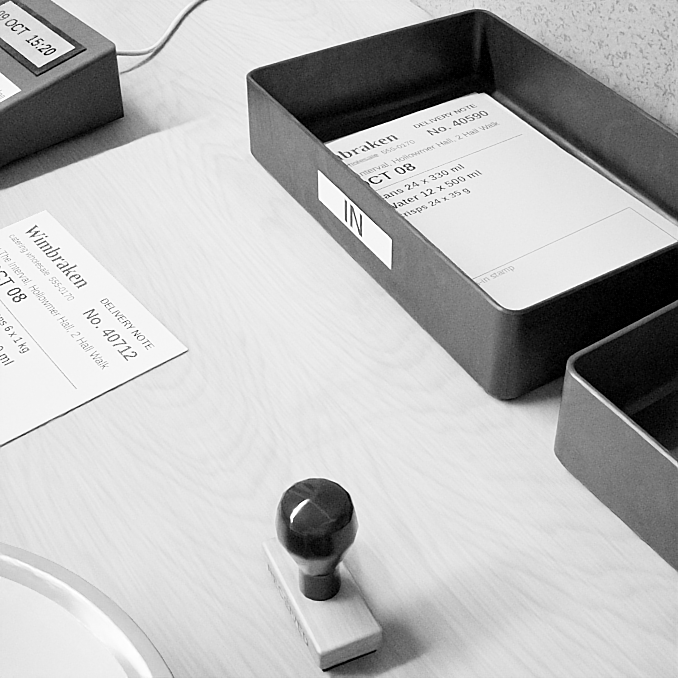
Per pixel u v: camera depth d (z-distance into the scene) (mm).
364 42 689
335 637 406
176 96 739
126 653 361
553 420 519
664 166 629
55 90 663
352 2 855
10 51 687
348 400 526
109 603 376
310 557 393
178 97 738
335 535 390
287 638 423
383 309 577
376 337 561
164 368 539
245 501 476
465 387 535
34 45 688
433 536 465
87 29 698
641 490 450
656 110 683
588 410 463
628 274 524
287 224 631
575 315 517
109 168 671
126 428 507
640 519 458
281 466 493
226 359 545
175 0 853
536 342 511
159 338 553
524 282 585
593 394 456
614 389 505
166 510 471
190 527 464
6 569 386
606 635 428
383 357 550
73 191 651
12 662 380
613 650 422
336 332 563
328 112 703
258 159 671
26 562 387
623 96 704
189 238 619
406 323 570
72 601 377
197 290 585
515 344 504
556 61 681
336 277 596
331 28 819
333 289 589
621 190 654
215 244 615
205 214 637
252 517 470
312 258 608
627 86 697
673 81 662
